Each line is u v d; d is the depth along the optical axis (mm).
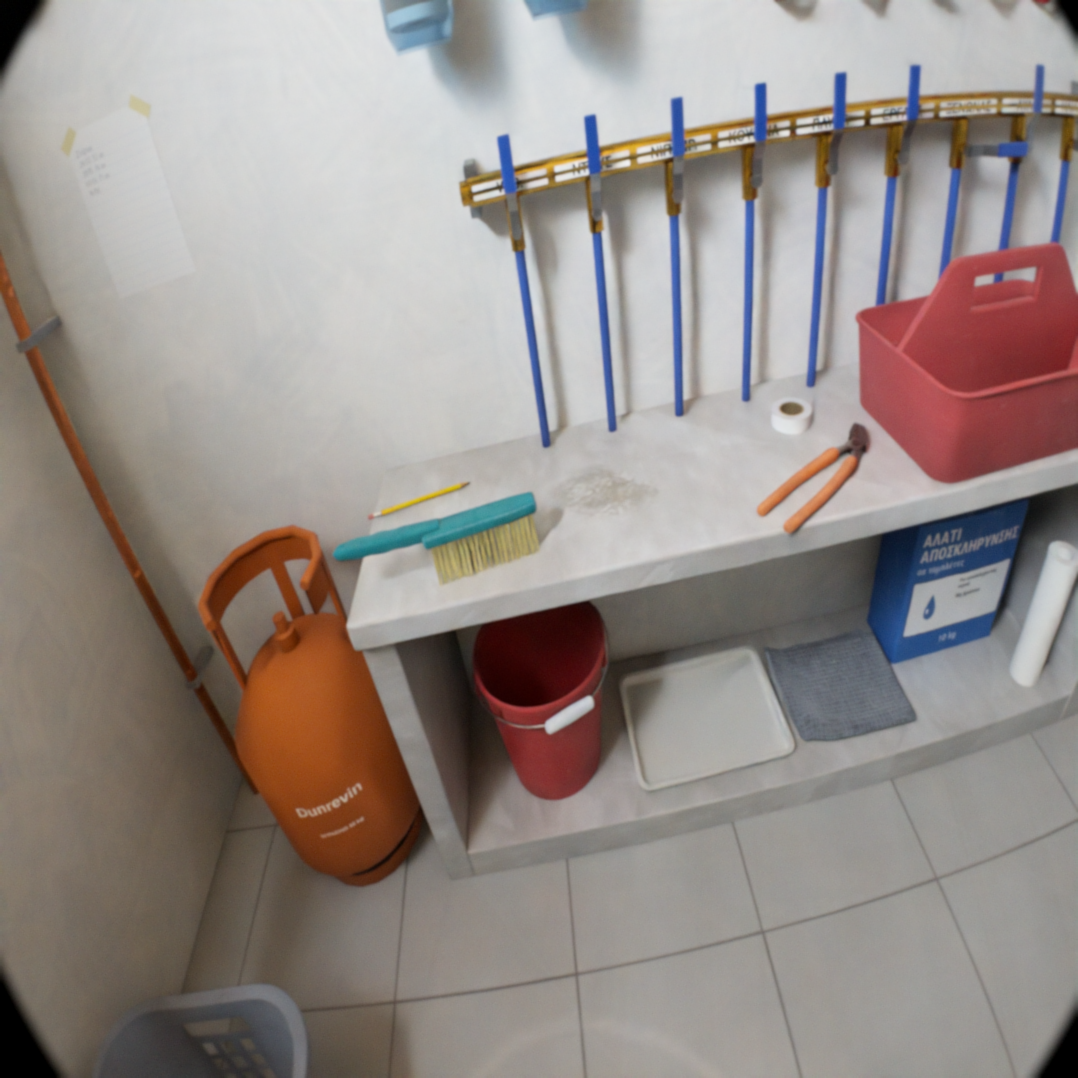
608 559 766
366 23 735
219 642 868
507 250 890
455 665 1183
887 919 907
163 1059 769
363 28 737
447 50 760
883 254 881
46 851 769
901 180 876
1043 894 858
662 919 987
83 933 807
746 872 1016
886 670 1138
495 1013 927
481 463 994
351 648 988
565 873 1074
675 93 805
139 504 1036
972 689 1084
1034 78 799
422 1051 900
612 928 992
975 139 848
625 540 786
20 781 745
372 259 880
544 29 757
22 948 676
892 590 1122
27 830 740
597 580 761
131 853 953
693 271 926
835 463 822
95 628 954
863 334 852
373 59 756
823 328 985
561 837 1056
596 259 857
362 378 965
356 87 770
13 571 790
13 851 705
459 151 821
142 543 1075
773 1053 815
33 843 747
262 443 1003
